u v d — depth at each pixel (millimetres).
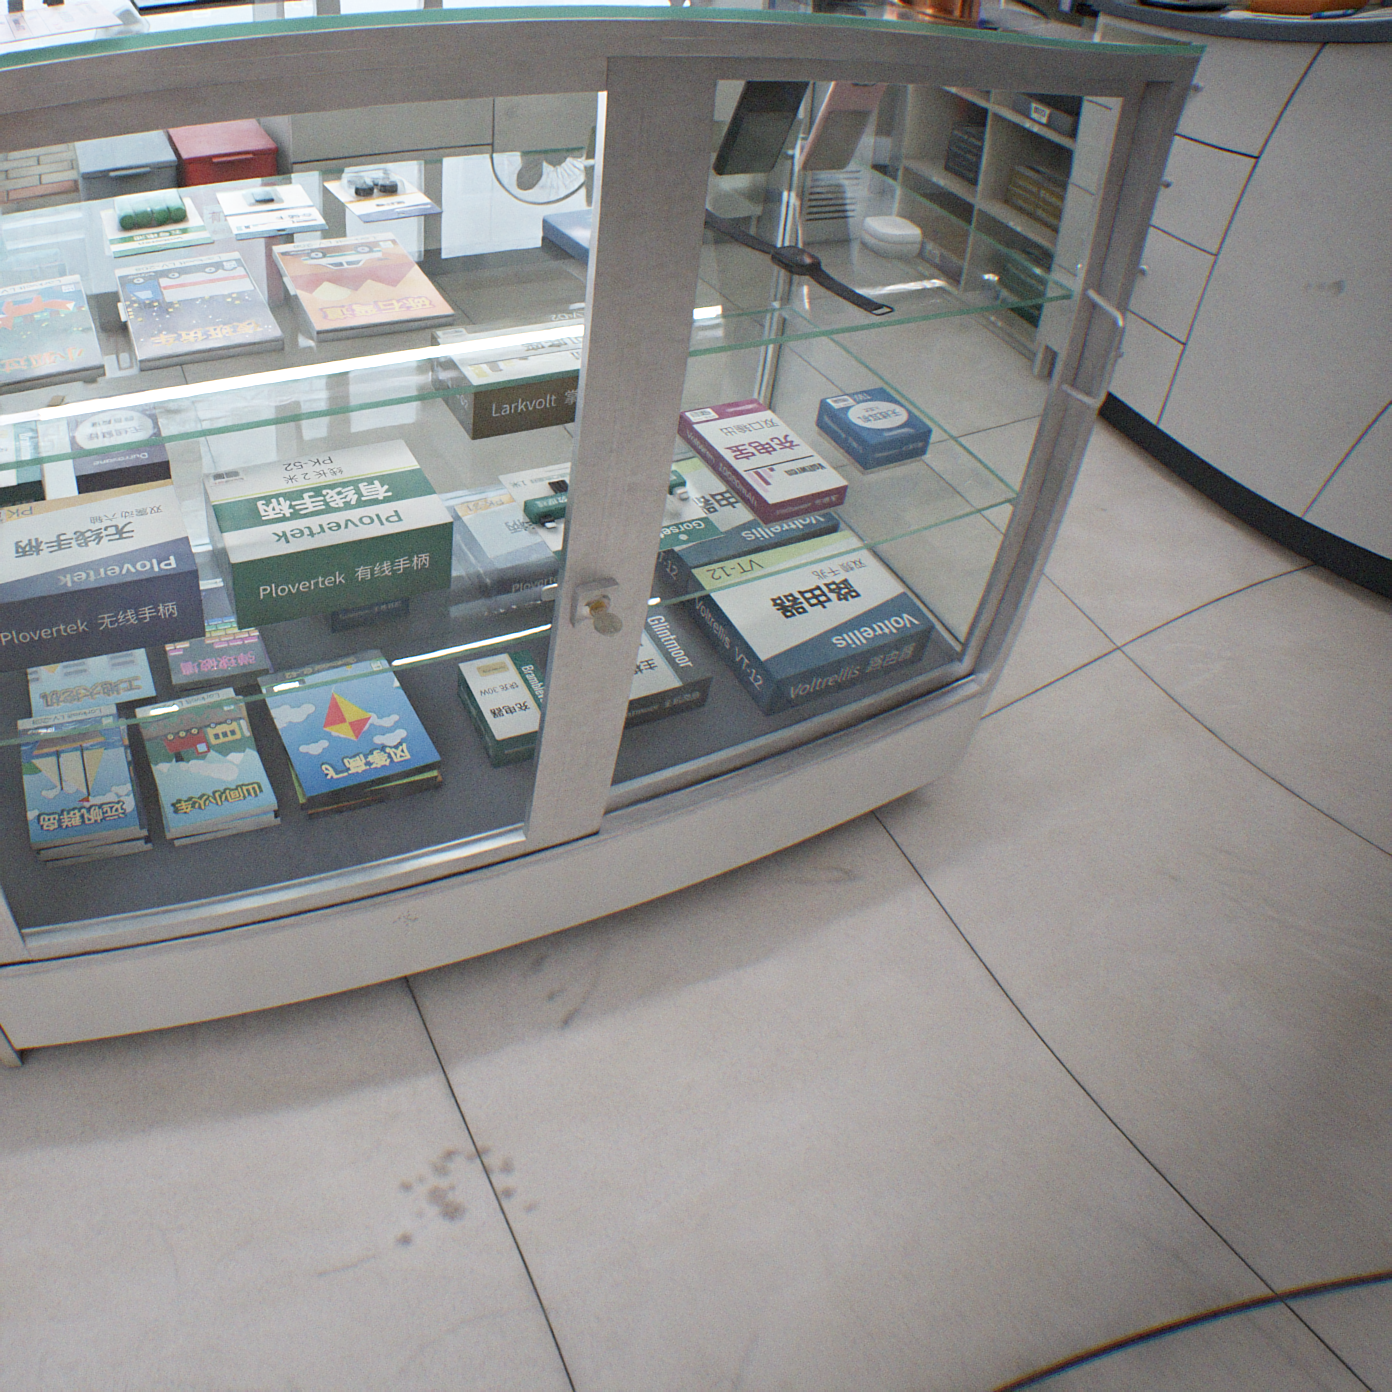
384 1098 925
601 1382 675
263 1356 699
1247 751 1160
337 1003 1024
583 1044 962
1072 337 846
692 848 1013
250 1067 958
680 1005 989
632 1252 758
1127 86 716
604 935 1077
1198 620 1384
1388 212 1296
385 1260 771
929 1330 696
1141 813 1096
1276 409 1463
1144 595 1448
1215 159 1492
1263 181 1424
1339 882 1006
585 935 1080
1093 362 848
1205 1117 816
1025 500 943
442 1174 847
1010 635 1019
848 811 1090
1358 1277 752
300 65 531
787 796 1020
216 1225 803
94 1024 908
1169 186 1589
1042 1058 860
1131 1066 848
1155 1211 761
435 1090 930
